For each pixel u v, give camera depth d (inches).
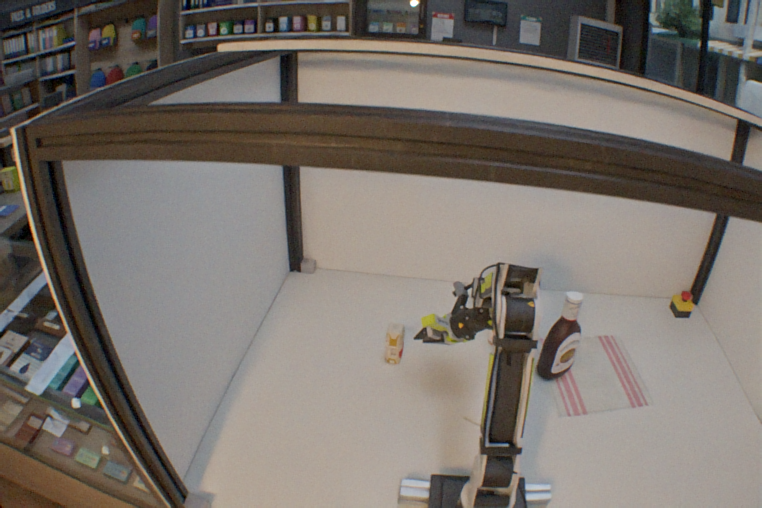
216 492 29.24
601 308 52.75
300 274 57.35
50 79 181.97
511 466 24.59
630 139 11.96
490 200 51.54
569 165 11.93
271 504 29.06
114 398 20.05
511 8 157.91
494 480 24.31
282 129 12.09
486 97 45.96
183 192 29.50
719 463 29.24
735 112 27.24
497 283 27.25
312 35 170.76
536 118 46.26
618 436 34.79
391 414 38.18
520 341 25.25
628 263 53.03
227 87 34.00
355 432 36.20
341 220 55.11
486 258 55.22
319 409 38.26
